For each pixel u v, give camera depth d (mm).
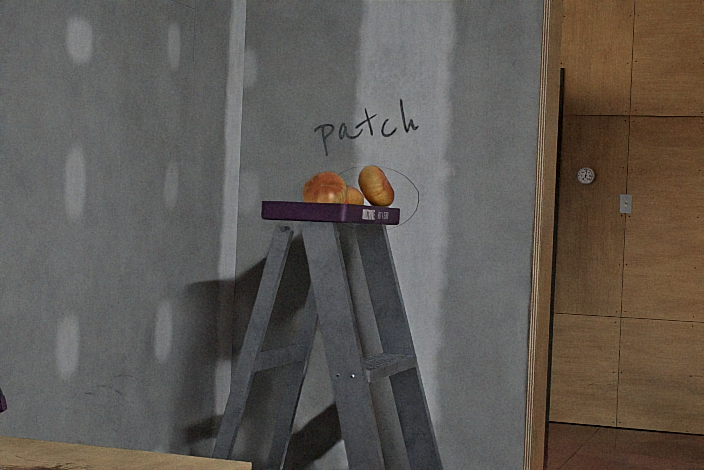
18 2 2310
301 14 3225
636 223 7876
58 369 2491
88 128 2559
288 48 3235
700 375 7752
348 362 2636
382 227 2997
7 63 2285
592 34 7967
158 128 2844
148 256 2825
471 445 3082
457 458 3093
